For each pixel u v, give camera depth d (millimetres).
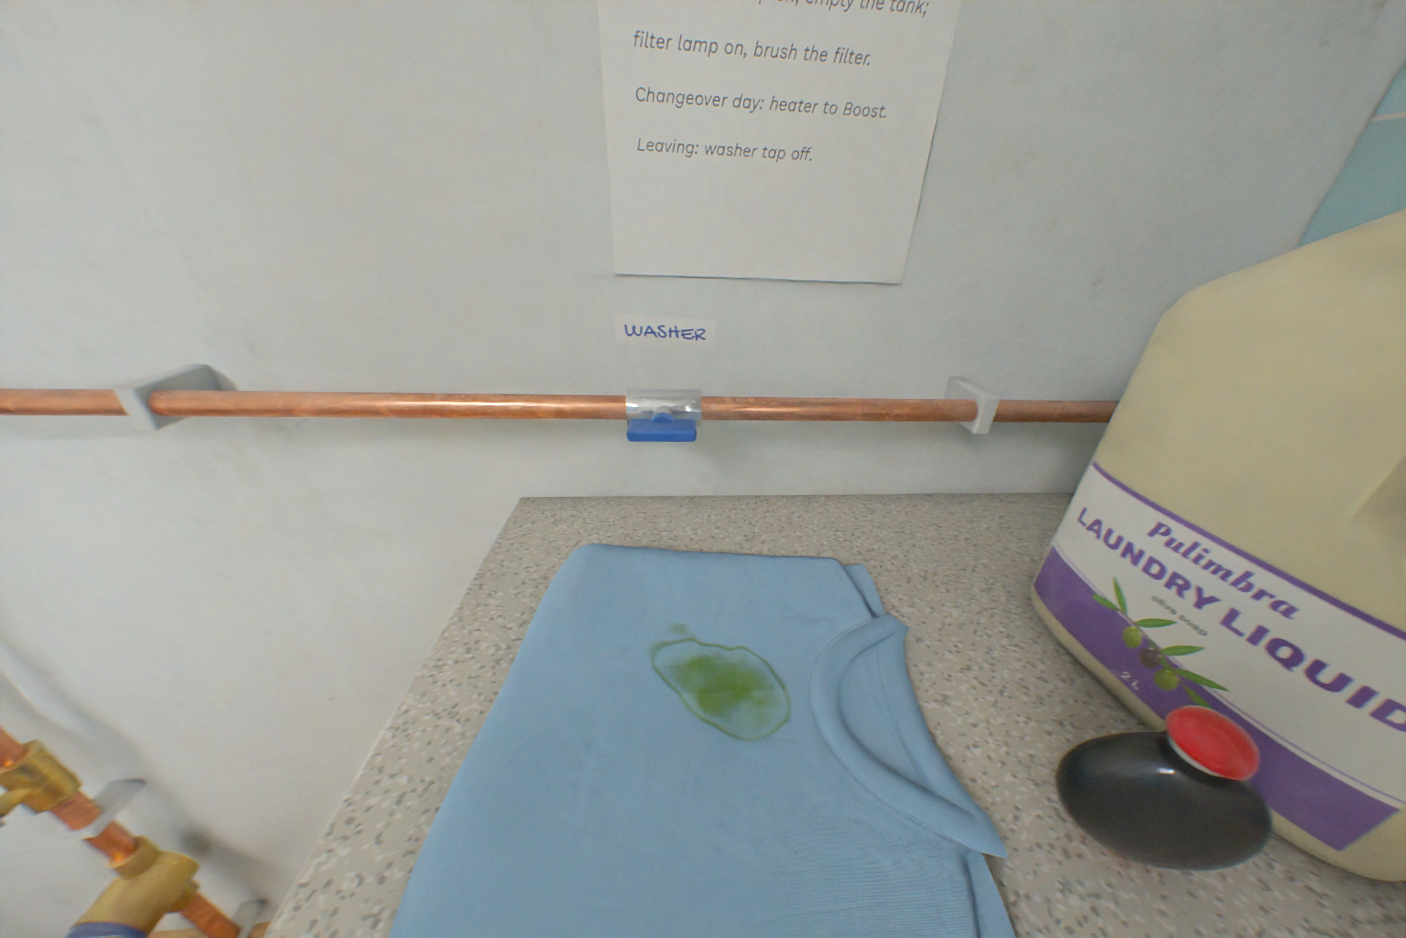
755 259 310
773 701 200
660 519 362
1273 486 172
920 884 155
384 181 276
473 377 336
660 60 257
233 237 283
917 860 162
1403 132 286
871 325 341
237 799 557
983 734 217
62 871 601
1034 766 205
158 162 263
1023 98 281
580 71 259
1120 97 285
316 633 441
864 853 163
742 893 150
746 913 146
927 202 304
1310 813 172
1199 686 199
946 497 410
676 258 306
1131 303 349
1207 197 317
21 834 556
